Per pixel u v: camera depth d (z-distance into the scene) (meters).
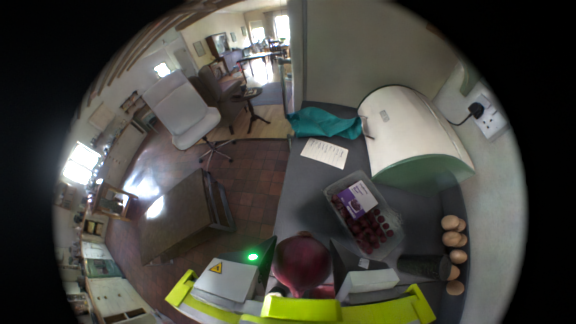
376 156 0.271
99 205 0.686
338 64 0.249
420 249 0.238
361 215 0.216
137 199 1.542
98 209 0.686
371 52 0.163
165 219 0.839
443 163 0.137
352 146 0.334
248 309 0.051
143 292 1.042
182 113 0.805
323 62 0.255
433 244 0.235
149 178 1.639
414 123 0.171
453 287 0.131
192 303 0.054
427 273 0.140
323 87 0.362
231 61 2.559
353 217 0.216
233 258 0.086
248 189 1.336
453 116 0.148
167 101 0.596
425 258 0.157
